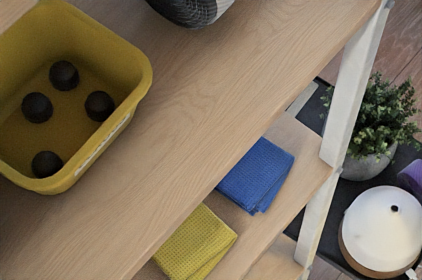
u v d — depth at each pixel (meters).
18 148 0.625
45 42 0.635
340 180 1.443
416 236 1.306
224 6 0.649
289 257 1.360
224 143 0.651
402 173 1.410
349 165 1.379
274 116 0.672
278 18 0.698
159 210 0.625
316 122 1.476
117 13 0.680
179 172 0.638
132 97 0.594
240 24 0.691
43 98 0.626
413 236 1.301
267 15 0.698
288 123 1.038
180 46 0.677
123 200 0.624
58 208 0.616
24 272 0.596
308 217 1.190
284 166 1.002
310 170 1.020
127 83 0.635
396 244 1.292
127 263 0.608
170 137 0.647
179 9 0.659
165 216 0.624
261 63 0.681
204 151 0.647
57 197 0.618
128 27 0.677
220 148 0.649
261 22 0.695
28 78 0.640
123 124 0.627
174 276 0.938
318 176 1.018
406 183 1.422
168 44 0.676
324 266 1.896
